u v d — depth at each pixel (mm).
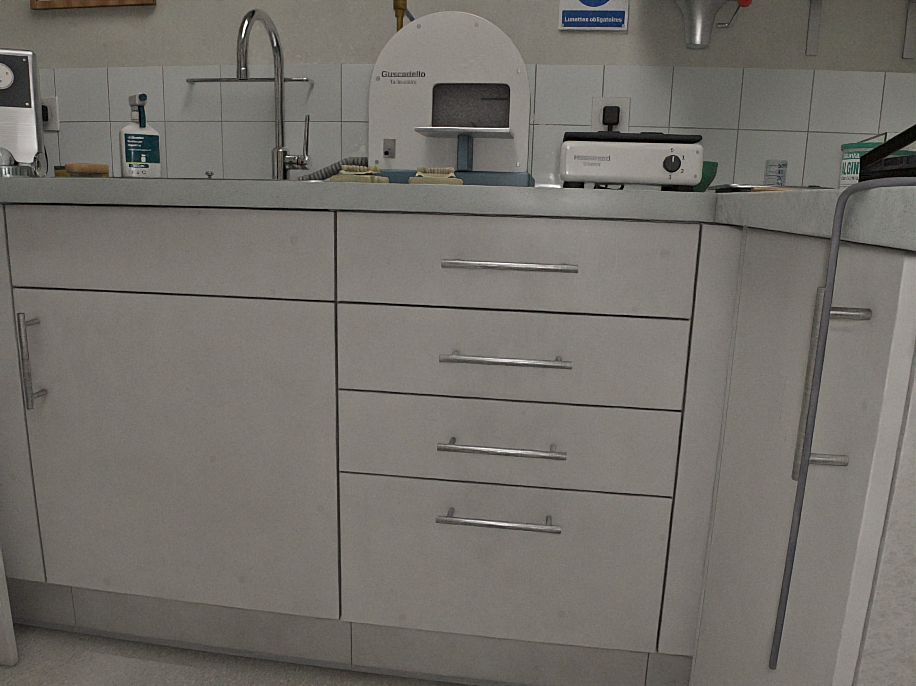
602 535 1104
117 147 1678
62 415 1194
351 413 1119
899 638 554
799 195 614
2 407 1209
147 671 1265
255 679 1259
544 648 1232
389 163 1298
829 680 577
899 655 557
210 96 1622
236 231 1083
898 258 506
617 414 1060
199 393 1149
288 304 1096
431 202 993
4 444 1224
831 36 1425
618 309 1028
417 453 1118
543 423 1079
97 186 1056
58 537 1249
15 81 1372
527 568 1133
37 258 1139
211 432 1160
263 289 1096
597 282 1024
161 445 1179
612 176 1053
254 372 1127
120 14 1618
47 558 1263
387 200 1001
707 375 1030
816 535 630
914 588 544
